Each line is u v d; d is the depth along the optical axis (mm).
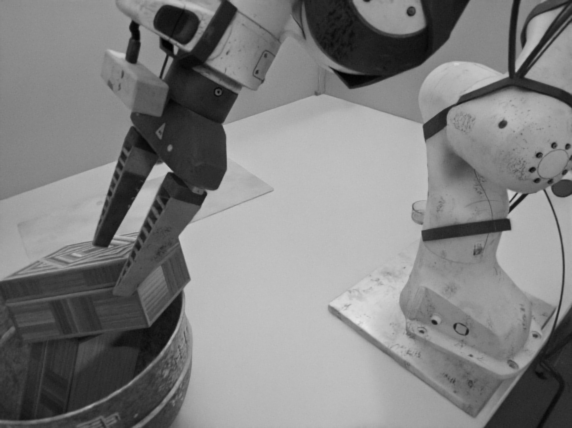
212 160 337
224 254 877
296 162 1217
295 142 1334
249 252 880
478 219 555
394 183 1101
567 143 420
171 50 373
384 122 1453
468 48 1217
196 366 649
